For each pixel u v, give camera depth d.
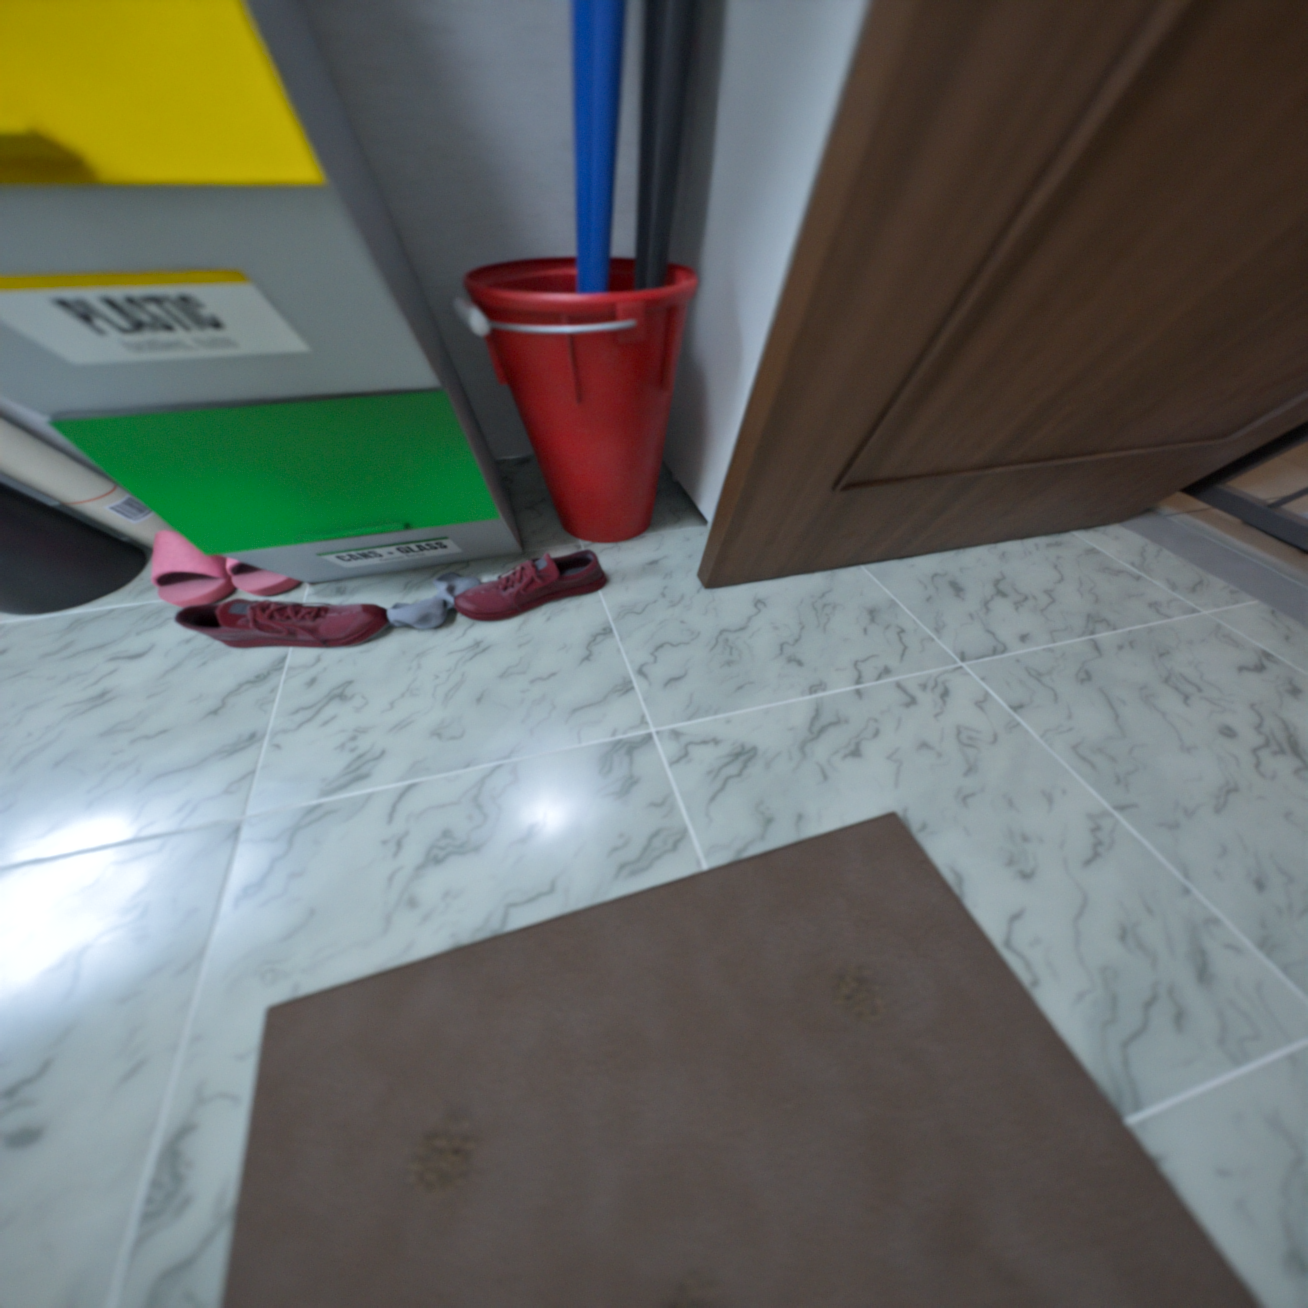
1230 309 0.295
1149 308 0.278
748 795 0.382
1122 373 0.333
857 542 0.519
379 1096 0.256
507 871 0.340
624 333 0.318
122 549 0.557
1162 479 0.542
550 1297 0.212
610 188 0.320
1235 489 0.630
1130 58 0.160
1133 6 0.150
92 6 0.156
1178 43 0.162
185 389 0.308
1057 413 0.363
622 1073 0.263
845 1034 0.275
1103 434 0.411
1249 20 0.160
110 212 0.201
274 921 0.317
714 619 0.525
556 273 0.402
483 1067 0.264
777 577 0.577
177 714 0.431
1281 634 0.517
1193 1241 0.224
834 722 0.432
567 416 0.398
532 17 0.290
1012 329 0.270
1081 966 0.304
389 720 0.428
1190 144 0.194
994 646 0.500
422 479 0.401
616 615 0.527
